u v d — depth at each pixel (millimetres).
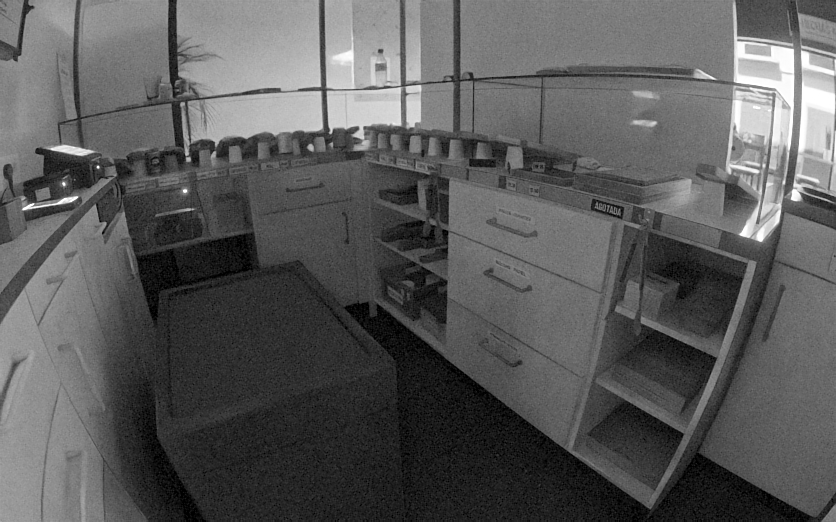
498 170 1206
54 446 321
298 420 646
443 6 2107
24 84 759
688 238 699
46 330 410
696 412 737
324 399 664
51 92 1053
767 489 776
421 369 1700
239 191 1851
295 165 1661
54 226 550
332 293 1953
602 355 980
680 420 810
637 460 972
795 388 723
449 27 2116
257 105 3094
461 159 1459
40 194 734
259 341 812
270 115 3187
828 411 624
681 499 960
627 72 894
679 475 976
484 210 1197
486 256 1236
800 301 705
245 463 610
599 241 878
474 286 1319
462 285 1375
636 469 952
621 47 1336
